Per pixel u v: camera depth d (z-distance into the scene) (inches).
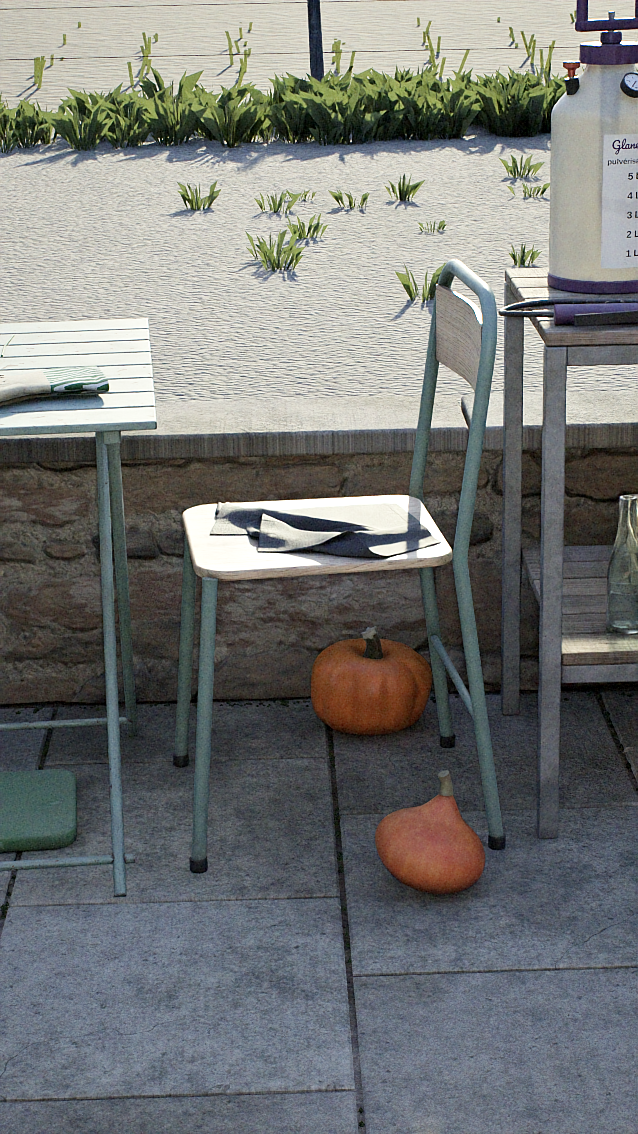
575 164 120.70
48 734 139.13
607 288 122.11
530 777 130.17
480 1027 101.70
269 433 137.37
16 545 140.54
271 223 354.27
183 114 466.77
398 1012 103.22
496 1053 99.40
